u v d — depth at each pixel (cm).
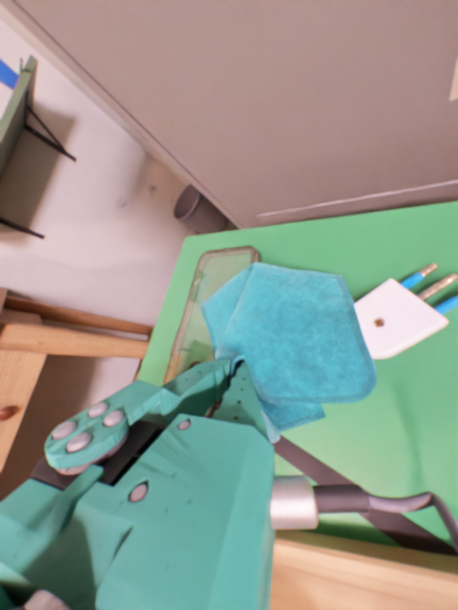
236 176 31.0
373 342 10.6
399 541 9.1
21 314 81.1
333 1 13.0
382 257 12.5
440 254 10.8
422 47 13.7
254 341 15.3
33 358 56.0
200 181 34.8
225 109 21.7
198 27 16.1
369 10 12.9
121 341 72.2
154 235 133.4
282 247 17.4
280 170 27.3
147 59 19.4
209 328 17.4
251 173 29.5
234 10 14.7
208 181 34.2
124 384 135.8
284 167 26.7
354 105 17.9
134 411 6.8
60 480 5.4
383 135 19.5
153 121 26.0
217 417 7.5
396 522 9.3
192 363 18.7
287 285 14.1
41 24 19.3
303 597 9.6
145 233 128.9
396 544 9.1
